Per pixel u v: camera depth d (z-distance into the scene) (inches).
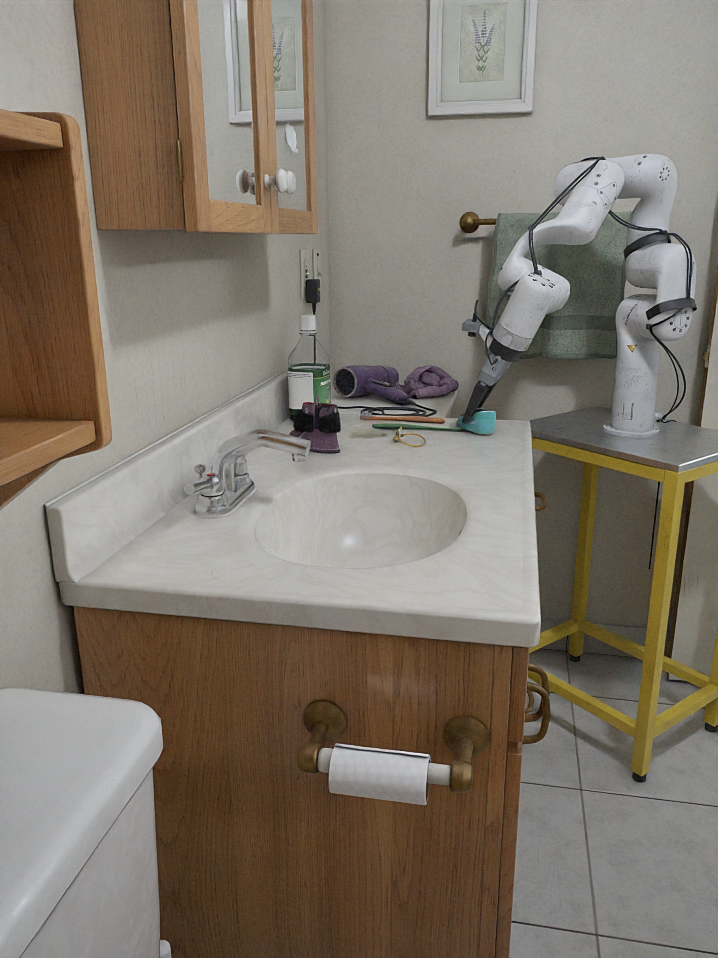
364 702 34.72
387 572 36.17
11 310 26.09
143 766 26.68
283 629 34.44
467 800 35.16
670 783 69.60
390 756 31.85
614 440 68.10
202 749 37.32
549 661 89.78
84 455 37.68
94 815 23.65
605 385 82.27
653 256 63.50
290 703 35.53
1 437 24.44
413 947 38.35
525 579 35.24
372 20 76.43
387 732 34.94
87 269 25.30
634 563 87.36
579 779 70.28
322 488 51.50
